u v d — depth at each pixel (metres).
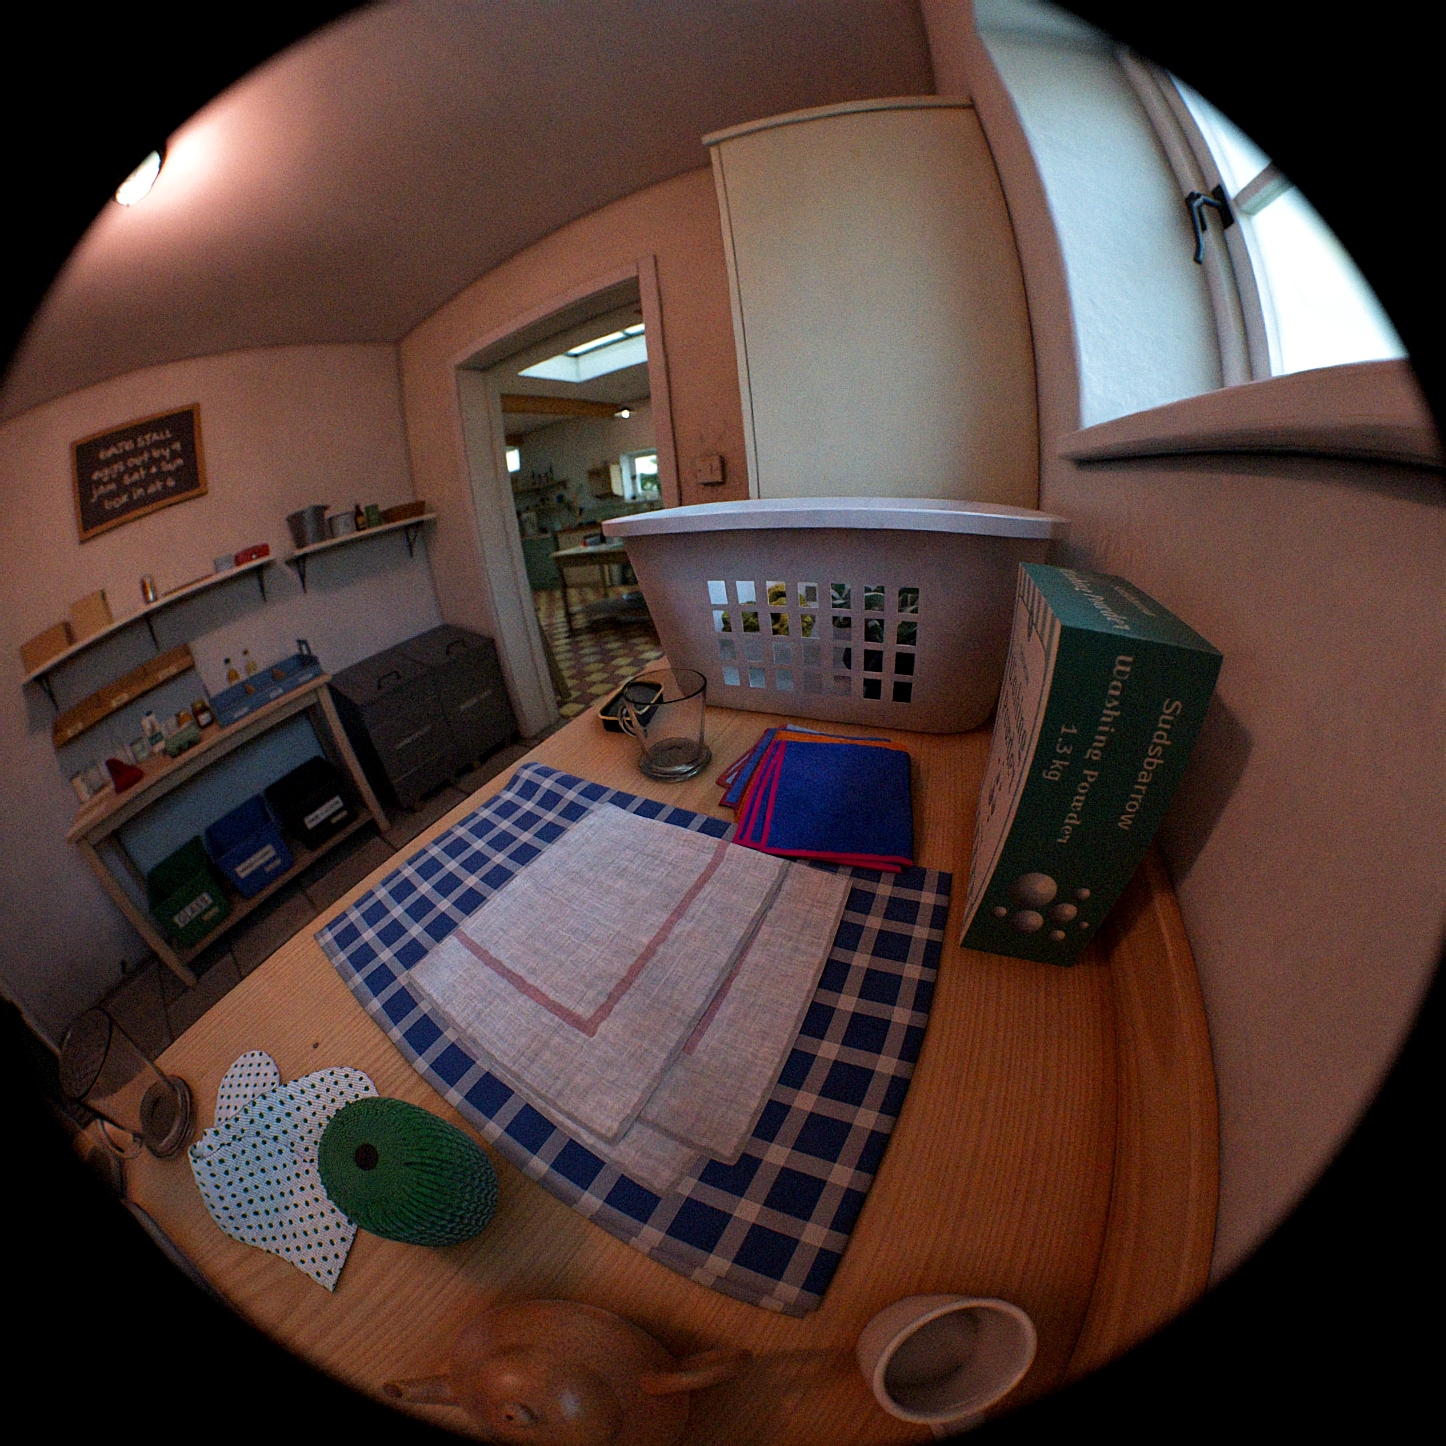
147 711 0.945
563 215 1.016
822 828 0.350
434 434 1.829
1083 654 0.152
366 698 1.613
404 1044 0.199
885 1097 0.169
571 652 3.763
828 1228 0.110
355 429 1.642
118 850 0.736
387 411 1.769
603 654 3.620
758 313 0.633
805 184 0.461
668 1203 0.129
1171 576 0.211
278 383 1.180
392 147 0.392
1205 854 0.147
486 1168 0.128
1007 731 0.268
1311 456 0.060
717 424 1.297
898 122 0.316
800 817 0.362
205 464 1.001
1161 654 0.131
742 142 0.438
